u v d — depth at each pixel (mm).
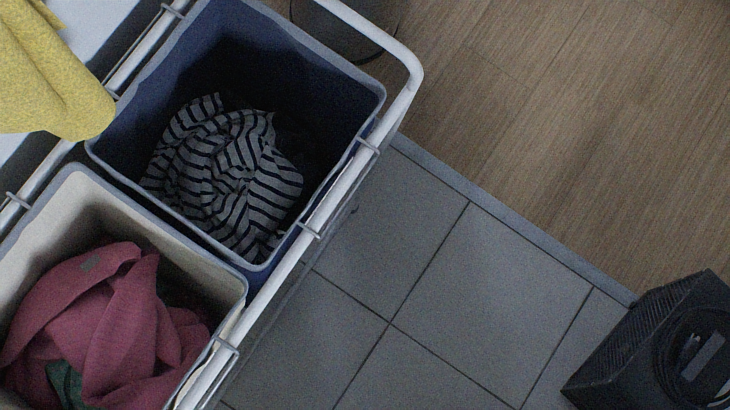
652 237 2112
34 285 1424
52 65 1002
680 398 1695
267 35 1430
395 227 2039
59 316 1387
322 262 2001
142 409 1401
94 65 1358
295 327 1962
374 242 2025
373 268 2012
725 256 2125
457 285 2028
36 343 1442
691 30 2244
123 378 1383
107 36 1335
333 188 1313
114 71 1322
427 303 2011
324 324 1972
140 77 1317
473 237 2057
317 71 1432
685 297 1767
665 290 1933
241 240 1500
